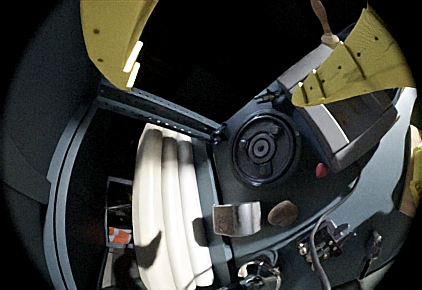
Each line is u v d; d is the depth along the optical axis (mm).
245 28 1787
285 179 183
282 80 174
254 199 246
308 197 162
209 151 398
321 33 579
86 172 254
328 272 65
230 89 1461
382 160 58
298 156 174
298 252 134
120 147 2288
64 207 80
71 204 133
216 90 1447
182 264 199
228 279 191
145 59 990
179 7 2476
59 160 95
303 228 148
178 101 1489
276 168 206
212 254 257
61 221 63
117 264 299
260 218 185
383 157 56
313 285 69
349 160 81
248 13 1706
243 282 133
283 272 111
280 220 164
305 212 157
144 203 233
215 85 1381
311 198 157
